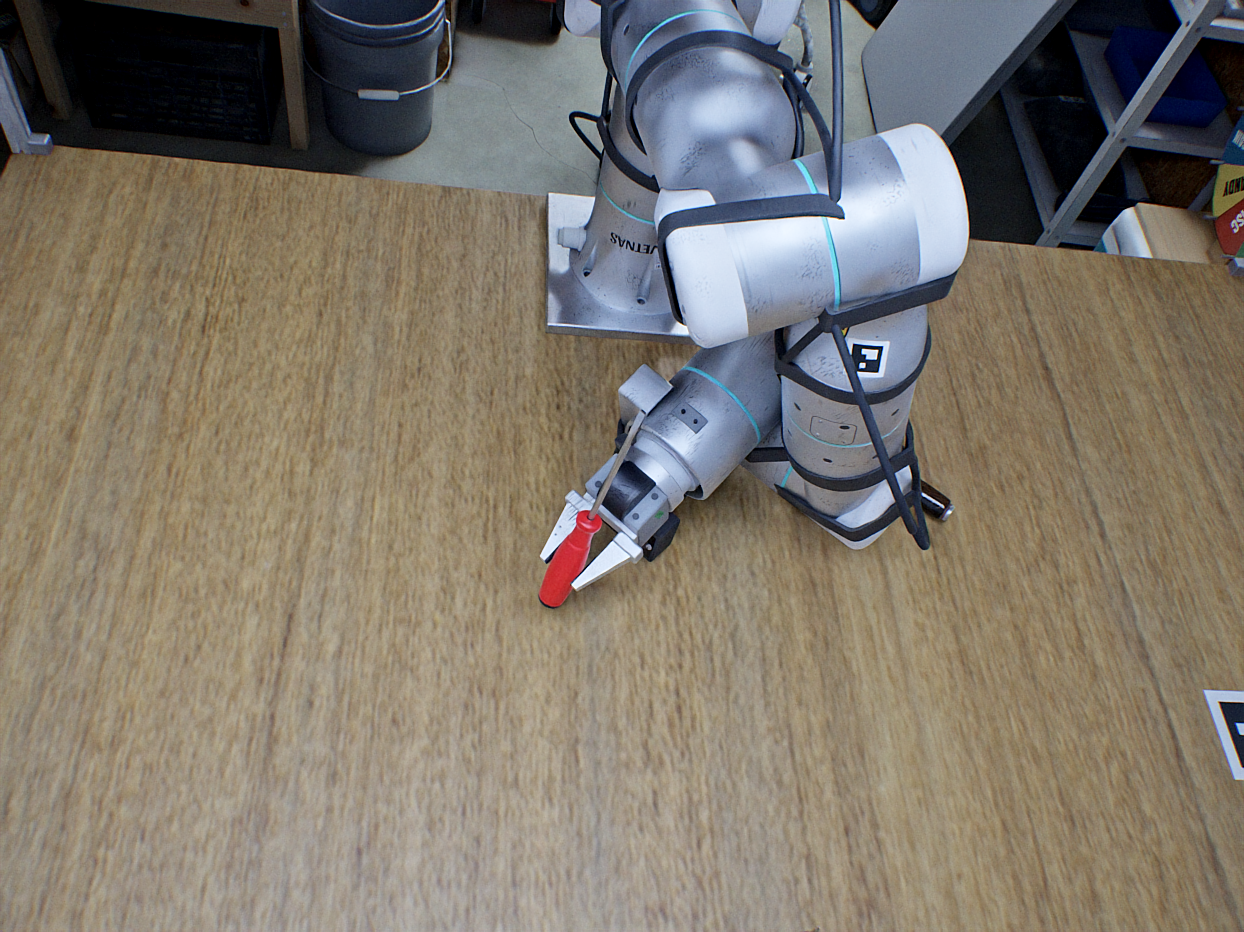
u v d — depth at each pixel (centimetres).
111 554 96.1
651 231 112.3
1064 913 92.0
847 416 78.7
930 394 123.0
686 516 108.3
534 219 128.4
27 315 109.0
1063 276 138.2
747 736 96.3
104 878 81.5
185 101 256.7
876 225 63.8
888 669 102.4
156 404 105.6
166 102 243.2
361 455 106.1
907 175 63.6
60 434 102.0
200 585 95.9
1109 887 93.9
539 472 108.4
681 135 70.1
